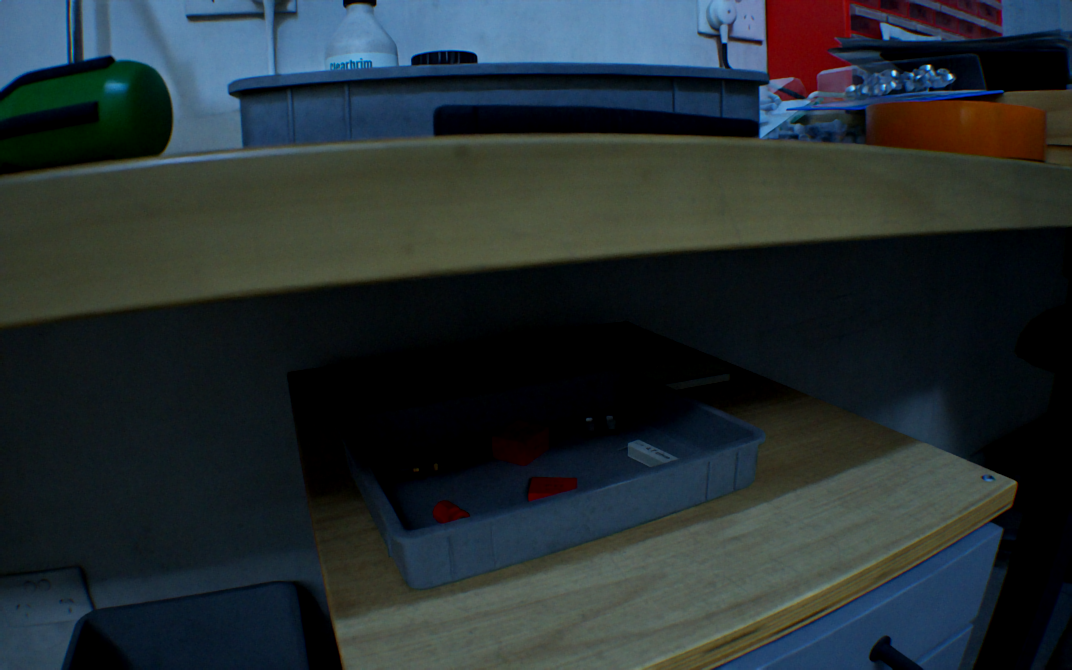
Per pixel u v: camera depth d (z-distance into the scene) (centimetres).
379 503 30.6
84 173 10.6
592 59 74.2
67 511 61.2
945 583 31.8
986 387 127.8
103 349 59.9
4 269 10.3
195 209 11.6
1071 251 45.0
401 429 43.6
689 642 24.8
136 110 14.3
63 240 10.7
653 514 34.1
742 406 50.5
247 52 59.4
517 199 14.2
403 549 28.4
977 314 119.7
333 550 32.4
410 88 21.4
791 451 41.9
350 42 55.7
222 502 68.4
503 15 68.9
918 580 30.4
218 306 64.0
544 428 42.8
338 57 56.2
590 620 26.7
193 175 11.5
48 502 60.1
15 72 50.4
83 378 59.6
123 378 61.3
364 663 24.1
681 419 43.8
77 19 44.0
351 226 13.0
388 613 27.4
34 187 10.3
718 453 34.8
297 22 60.6
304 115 21.0
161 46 55.8
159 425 63.9
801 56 77.7
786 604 26.6
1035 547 50.4
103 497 62.7
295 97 20.8
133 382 61.9
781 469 39.5
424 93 21.6
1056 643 81.0
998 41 45.5
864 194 18.6
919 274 107.9
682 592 28.2
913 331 110.6
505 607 27.8
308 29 61.2
